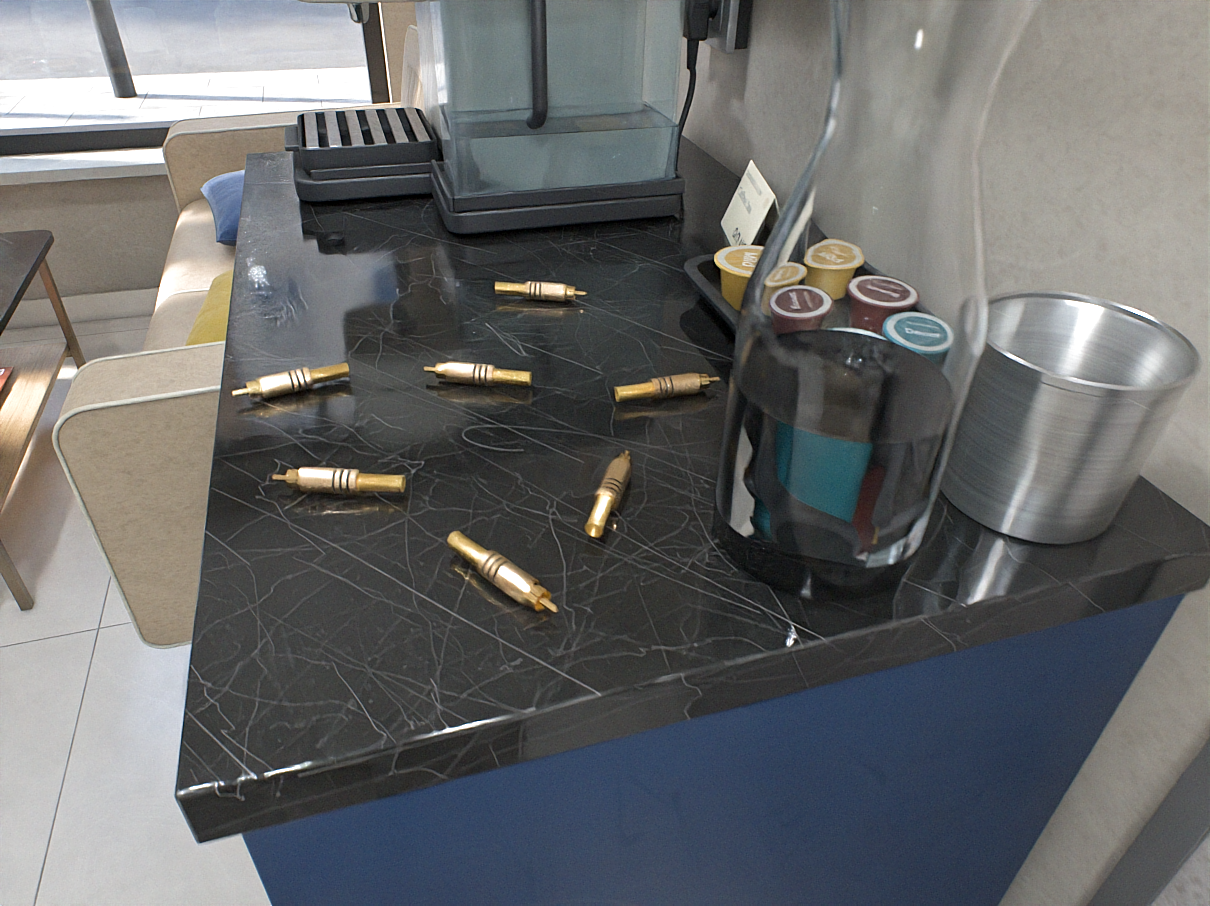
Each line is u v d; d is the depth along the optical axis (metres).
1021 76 0.474
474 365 0.471
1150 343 0.375
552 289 0.559
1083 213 0.449
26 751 1.289
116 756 1.285
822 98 0.667
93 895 1.117
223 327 1.291
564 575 0.354
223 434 0.431
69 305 2.384
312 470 0.389
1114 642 0.415
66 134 2.231
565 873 0.382
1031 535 0.375
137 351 2.291
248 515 0.380
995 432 0.361
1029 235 0.487
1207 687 0.422
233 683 0.304
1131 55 0.408
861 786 0.421
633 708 0.315
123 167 2.174
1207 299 0.391
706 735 0.352
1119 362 0.390
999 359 0.347
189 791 0.270
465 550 0.352
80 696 1.373
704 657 0.320
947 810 0.470
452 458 0.419
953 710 0.405
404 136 0.711
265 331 0.522
